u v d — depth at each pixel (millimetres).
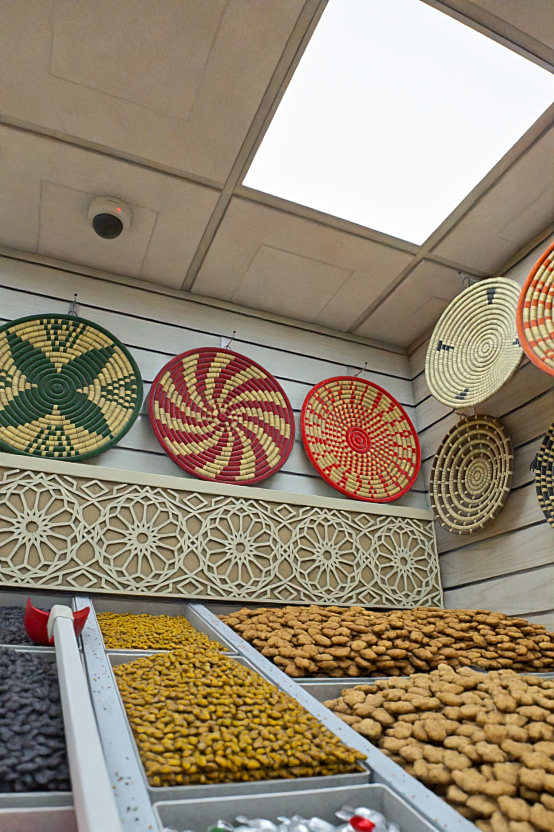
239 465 1524
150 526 1313
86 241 1547
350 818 464
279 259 1624
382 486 1681
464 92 1156
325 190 1401
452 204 1441
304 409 1684
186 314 1716
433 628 997
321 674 862
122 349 1529
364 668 896
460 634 1072
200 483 1406
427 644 986
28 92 1139
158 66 1097
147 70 1104
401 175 1357
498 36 1045
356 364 1919
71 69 1097
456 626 1120
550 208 1441
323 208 1455
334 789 494
